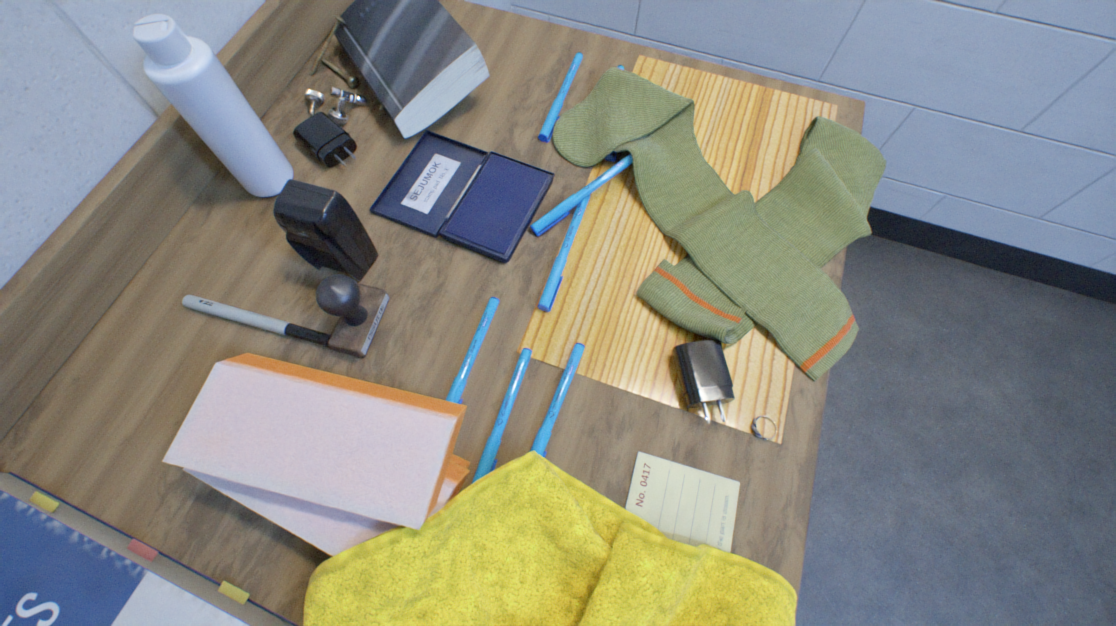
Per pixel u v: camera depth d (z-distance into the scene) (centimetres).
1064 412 119.6
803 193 50.0
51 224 41.7
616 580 34.0
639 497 39.1
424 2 53.0
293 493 31.9
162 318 45.2
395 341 44.5
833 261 48.3
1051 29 85.6
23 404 41.1
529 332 44.9
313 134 51.2
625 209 50.5
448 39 50.2
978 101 99.8
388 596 31.5
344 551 32.3
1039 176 108.9
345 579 32.0
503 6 113.0
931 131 108.5
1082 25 83.7
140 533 37.9
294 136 52.1
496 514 36.3
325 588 32.1
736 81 58.0
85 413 41.6
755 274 46.7
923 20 90.9
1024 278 134.6
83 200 42.0
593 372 43.4
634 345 44.5
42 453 40.2
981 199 118.7
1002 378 123.0
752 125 55.3
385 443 33.2
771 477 40.0
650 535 36.1
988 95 98.2
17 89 36.8
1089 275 126.4
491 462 39.5
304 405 34.2
